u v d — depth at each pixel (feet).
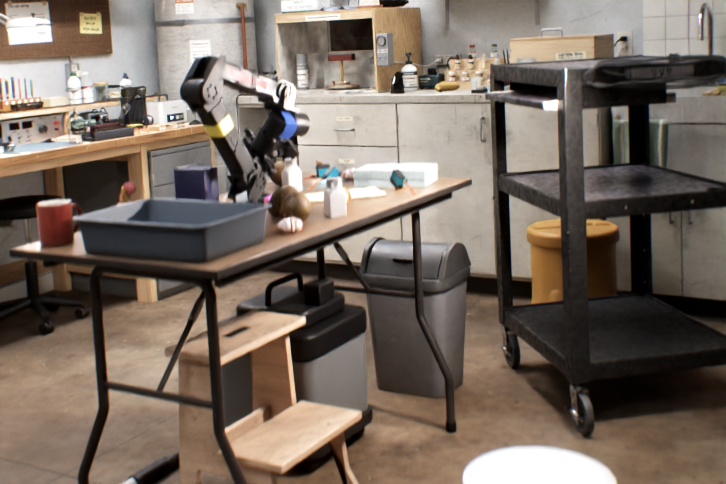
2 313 13.993
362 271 10.890
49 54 16.127
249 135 8.468
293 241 7.249
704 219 12.809
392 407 10.493
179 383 7.957
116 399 11.141
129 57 17.764
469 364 11.709
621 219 13.372
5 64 15.463
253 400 8.863
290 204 7.790
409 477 8.840
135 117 15.945
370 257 10.936
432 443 9.537
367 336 12.973
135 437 10.043
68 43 16.451
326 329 9.028
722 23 14.321
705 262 12.867
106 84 15.957
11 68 15.562
